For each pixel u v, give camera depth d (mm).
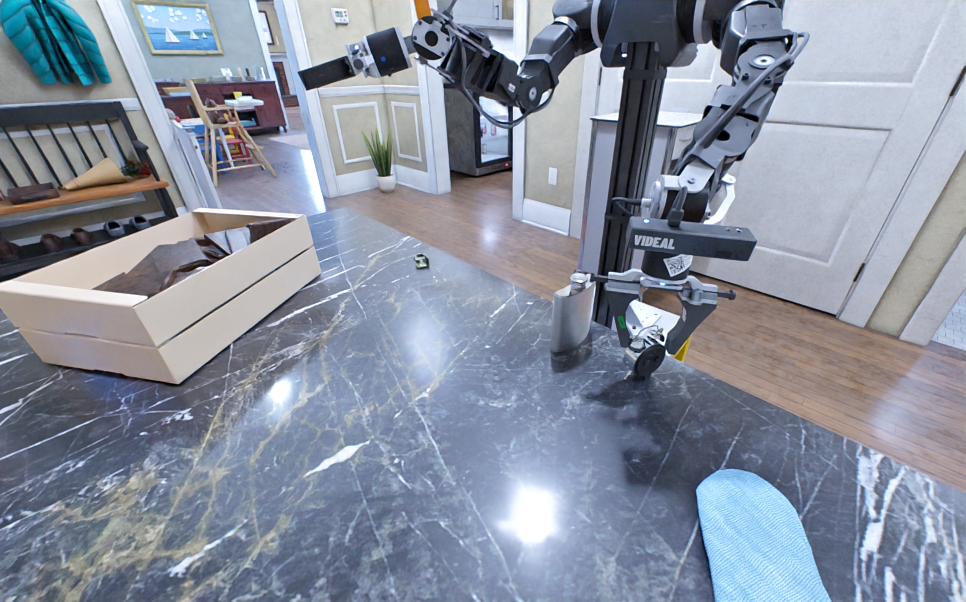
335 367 588
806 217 1854
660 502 403
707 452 453
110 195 2358
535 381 557
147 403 530
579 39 771
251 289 668
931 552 359
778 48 511
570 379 560
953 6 1345
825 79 1638
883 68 1511
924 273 1643
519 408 514
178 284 543
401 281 818
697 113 2002
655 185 459
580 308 588
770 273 2047
